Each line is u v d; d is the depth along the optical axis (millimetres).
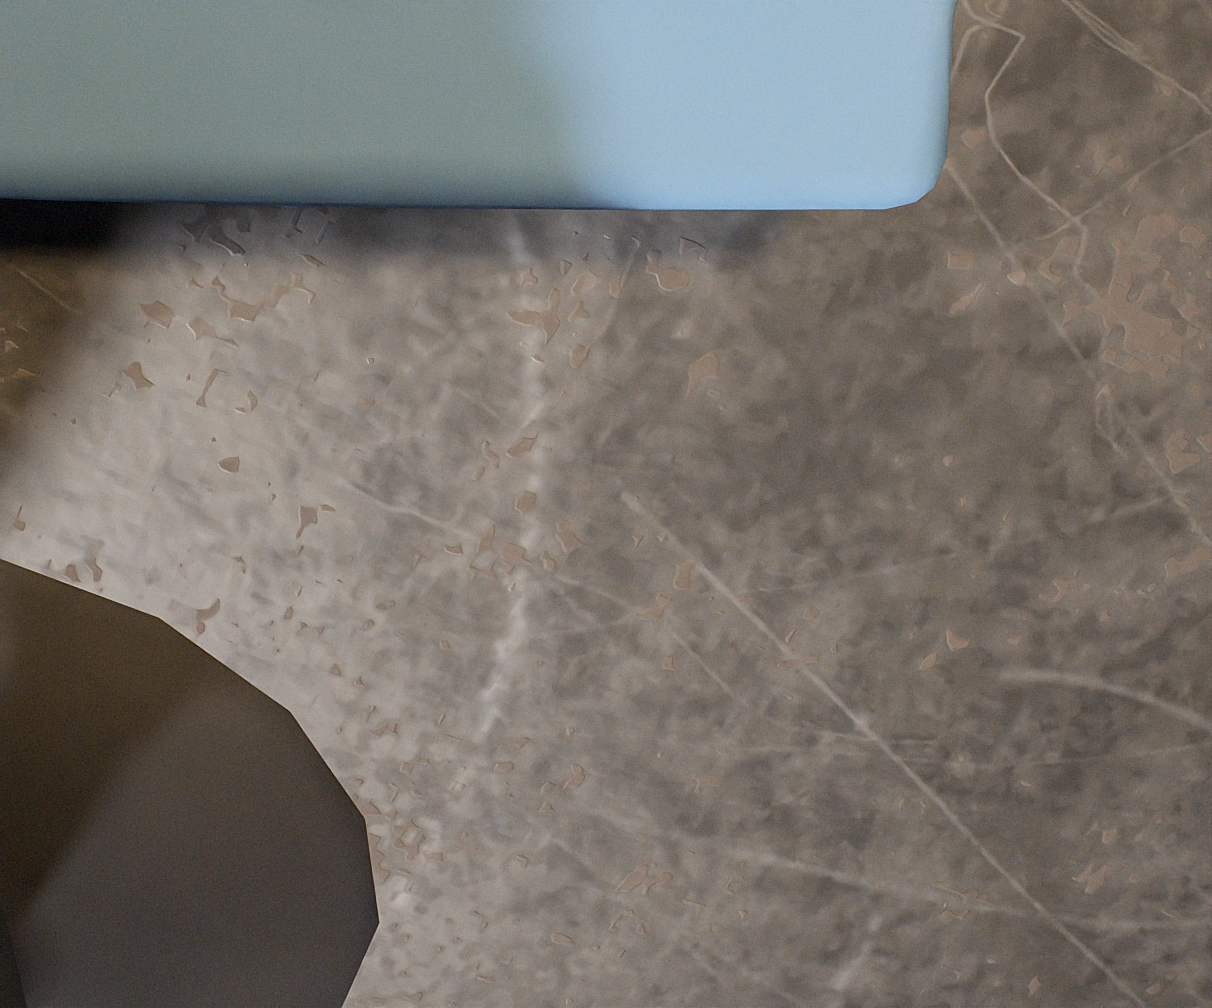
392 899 162
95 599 100
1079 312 147
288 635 151
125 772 104
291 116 111
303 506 147
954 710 161
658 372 145
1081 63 139
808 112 114
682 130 114
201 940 111
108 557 146
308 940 113
